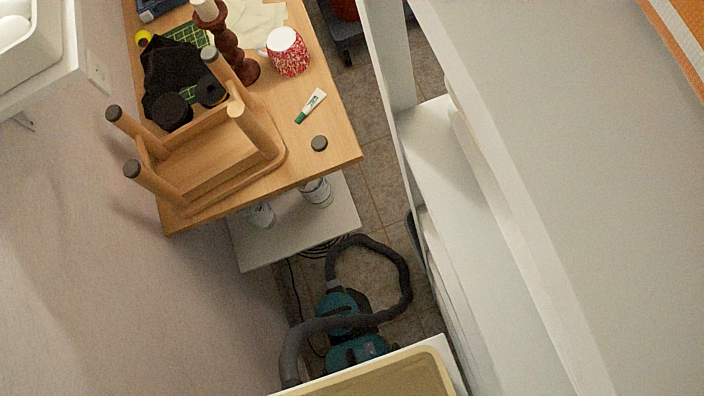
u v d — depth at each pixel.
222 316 1.284
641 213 0.129
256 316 1.544
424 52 2.181
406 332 1.853
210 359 1.112
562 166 0.136
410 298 1.776
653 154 0.132
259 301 1.632
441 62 0.179
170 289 1.062
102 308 0.790
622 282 0.124
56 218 0.757
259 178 1.130
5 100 0.605
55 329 0.654
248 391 1.242
